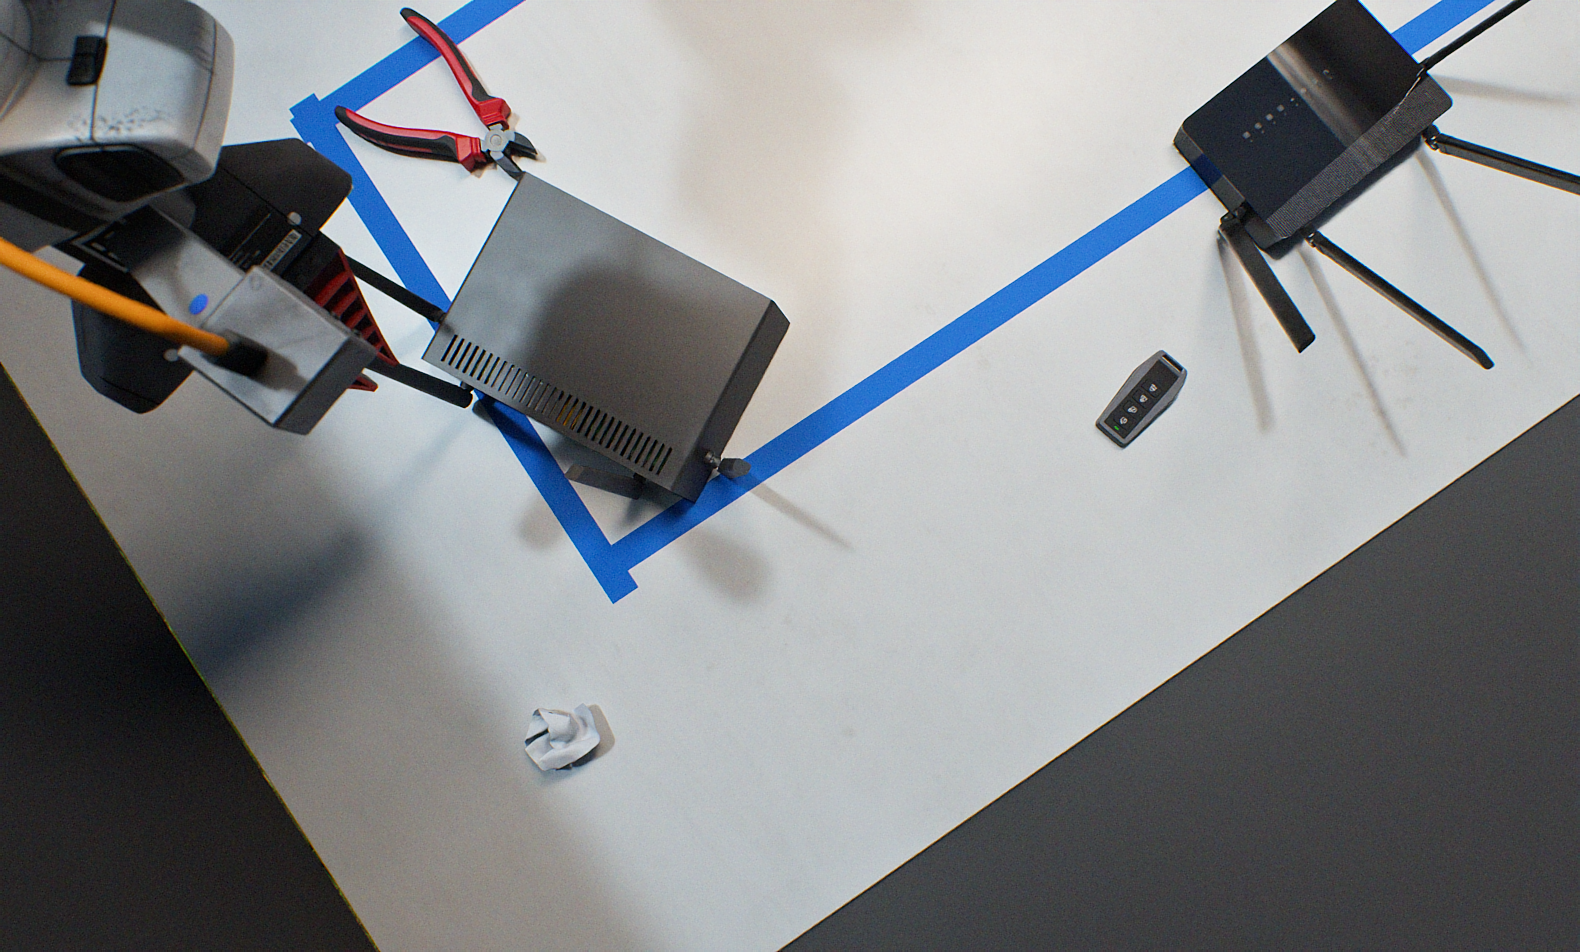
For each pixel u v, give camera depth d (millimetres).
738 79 612
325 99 611
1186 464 600
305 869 572
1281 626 561
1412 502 599
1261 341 604
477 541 598
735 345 561
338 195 366
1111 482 599
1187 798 445
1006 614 595
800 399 602
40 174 252
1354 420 601
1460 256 606
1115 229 607
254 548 598
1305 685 475
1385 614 491
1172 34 613
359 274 509
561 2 615
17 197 250
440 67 613
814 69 612
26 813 429
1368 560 570
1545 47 613
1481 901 282
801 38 613
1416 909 295
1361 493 599
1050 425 601
